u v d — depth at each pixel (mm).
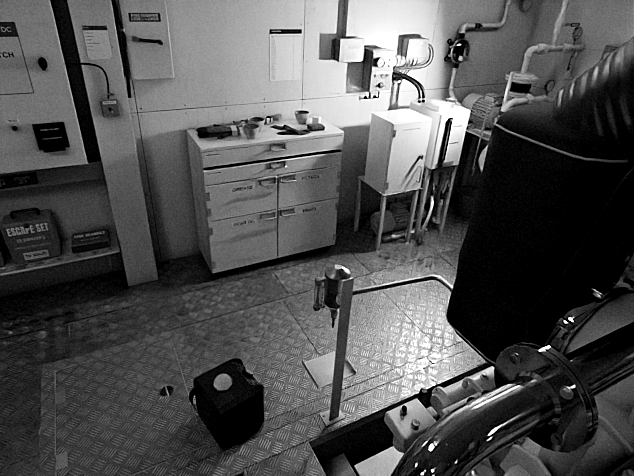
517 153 1253
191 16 2450
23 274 2692
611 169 1111
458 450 654
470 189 3980
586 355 802
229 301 2759
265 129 2800
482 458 665
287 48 2784
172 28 2434
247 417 1921
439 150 3139
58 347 2366
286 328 2579
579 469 1015
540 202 1219
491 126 3483
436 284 3020
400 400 2186
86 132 2482
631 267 3328
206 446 1926
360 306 2782
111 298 2726
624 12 3048
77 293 2751
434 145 3105
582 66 3372
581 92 1197
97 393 2130
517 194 1283
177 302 2726
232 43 2618
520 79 3109
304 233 3089
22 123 2081
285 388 2212
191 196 2961
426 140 3039
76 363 2280
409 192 3212
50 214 2474
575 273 1282
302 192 2914
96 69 2182
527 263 1305
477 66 3581
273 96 2894
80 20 2059
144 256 2782
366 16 2929
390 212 3445
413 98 3434
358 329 2603
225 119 2818
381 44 3080
